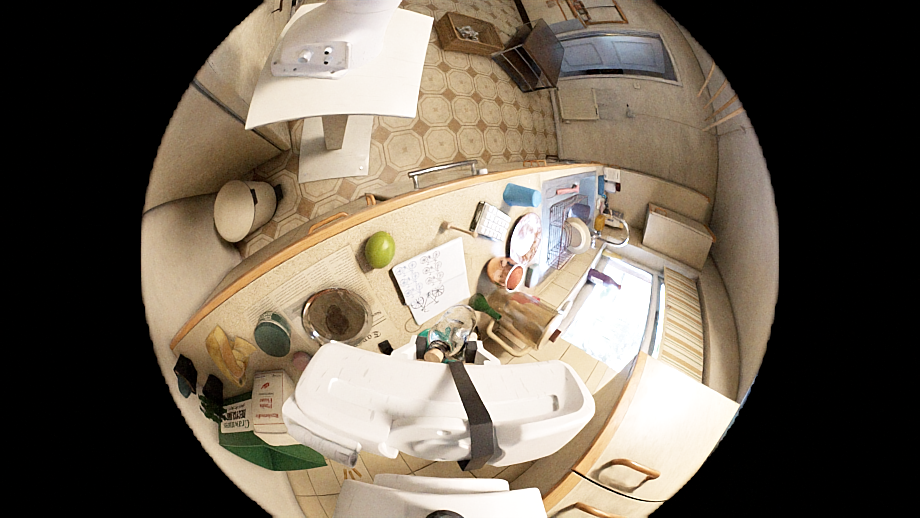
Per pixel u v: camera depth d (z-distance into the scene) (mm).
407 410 76
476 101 1260
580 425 53
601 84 1101
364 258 351
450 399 87
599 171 1139
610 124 1371
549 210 734
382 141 1002
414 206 383
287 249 241
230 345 142
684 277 646
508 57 1040
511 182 533
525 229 639
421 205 391
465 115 1265
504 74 1274
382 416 65
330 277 311
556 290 902
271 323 203
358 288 357
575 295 948
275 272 230
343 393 73
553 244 857
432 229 428
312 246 275
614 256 1127
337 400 65
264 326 186
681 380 109
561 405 76
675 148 758
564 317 873
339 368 90
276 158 595
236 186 297
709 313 293
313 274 286
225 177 293
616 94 1035
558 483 88
